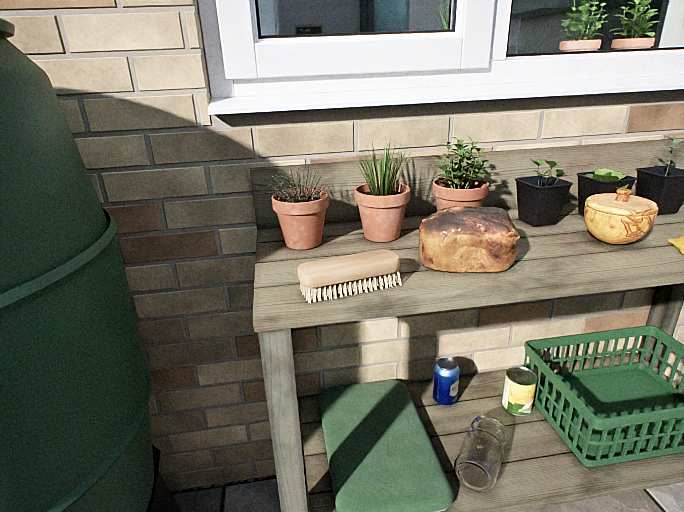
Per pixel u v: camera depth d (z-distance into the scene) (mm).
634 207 808
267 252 890
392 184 950
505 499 935
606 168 1088
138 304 1069
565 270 766
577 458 1022
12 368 520
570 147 1052
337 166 985
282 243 932
